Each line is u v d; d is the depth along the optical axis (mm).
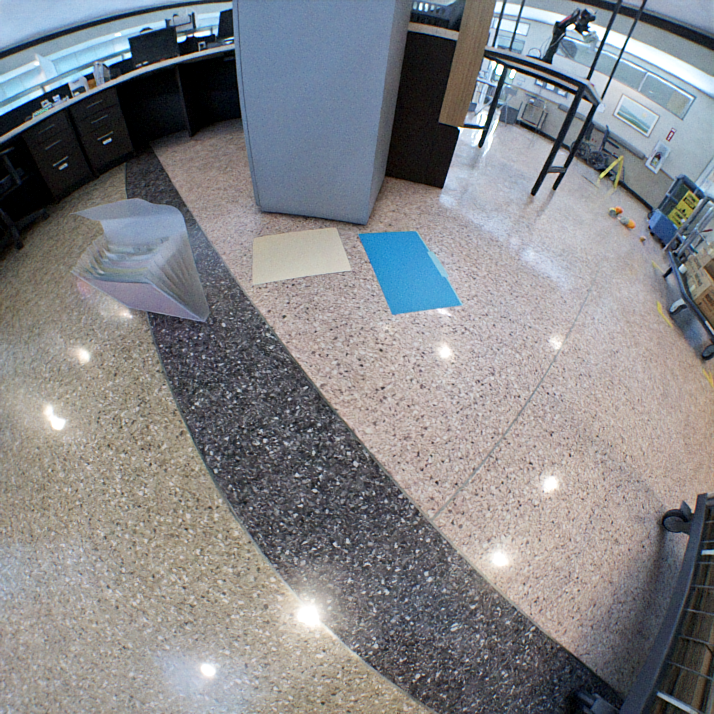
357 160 681
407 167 1106
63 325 572
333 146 653
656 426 563
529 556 392
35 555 221
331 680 249
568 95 2962
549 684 197
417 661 278
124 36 2328
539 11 1671
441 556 400
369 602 349
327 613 332
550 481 481
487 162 1595
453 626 320
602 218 1497
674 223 1649
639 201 3135
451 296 745
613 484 469
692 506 387
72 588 223
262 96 527
